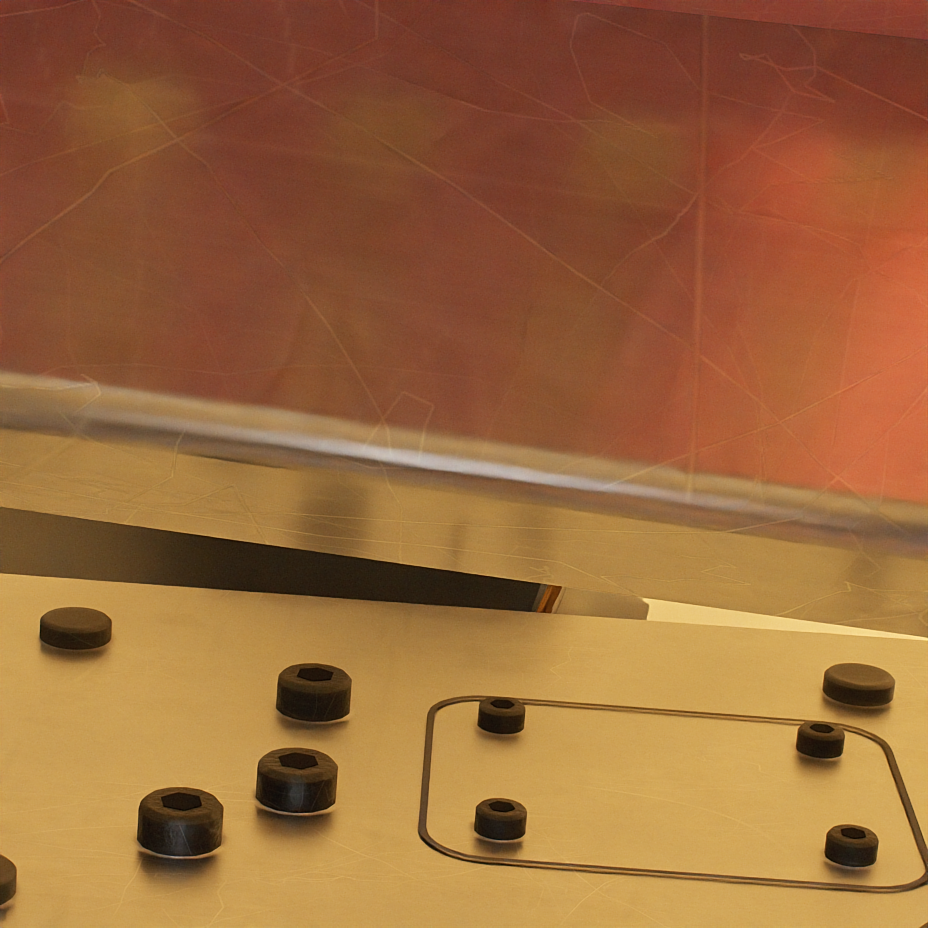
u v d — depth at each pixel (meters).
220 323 0.162
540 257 0.166
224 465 0.163
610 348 0.164
